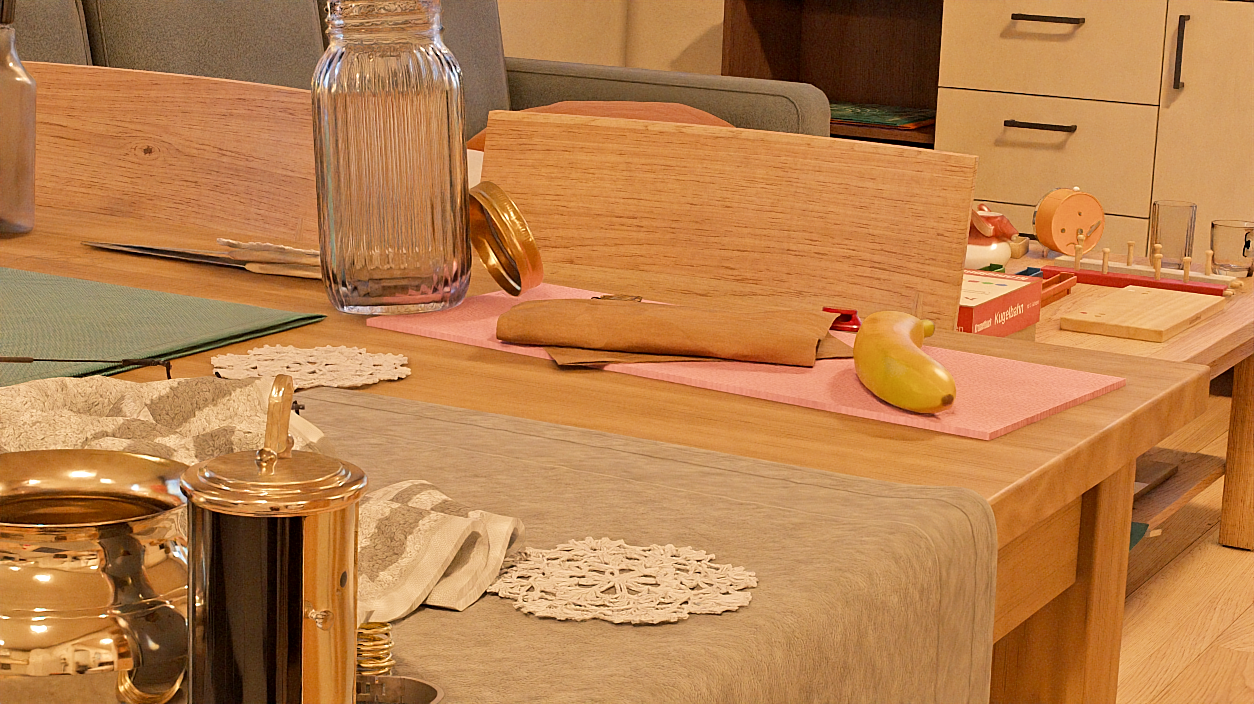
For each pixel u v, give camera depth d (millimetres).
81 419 896
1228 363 3477
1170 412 1308
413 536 892
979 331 2896
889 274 1761
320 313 1422
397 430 1140
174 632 698
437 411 1181
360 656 792
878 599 947
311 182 1968
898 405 1204
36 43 3536
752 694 849
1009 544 1223
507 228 1419
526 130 1888
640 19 5640
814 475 1087
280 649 667
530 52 5295
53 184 2126
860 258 1776
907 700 983
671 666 821
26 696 683
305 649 669
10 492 746
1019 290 3005
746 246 1827
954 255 1726
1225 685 3091
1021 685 1360
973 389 1268
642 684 802
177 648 699
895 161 1762
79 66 2120
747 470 1092
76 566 690
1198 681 3102
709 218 1841
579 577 923
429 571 879
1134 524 3319
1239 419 3670
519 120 1890
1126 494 1362
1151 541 3733
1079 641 1338
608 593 905
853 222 1781
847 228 1784
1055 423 1216
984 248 3581
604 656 834
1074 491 1173
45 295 1421
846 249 1783
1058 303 3376
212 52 3868
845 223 1785
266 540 660
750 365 1306
